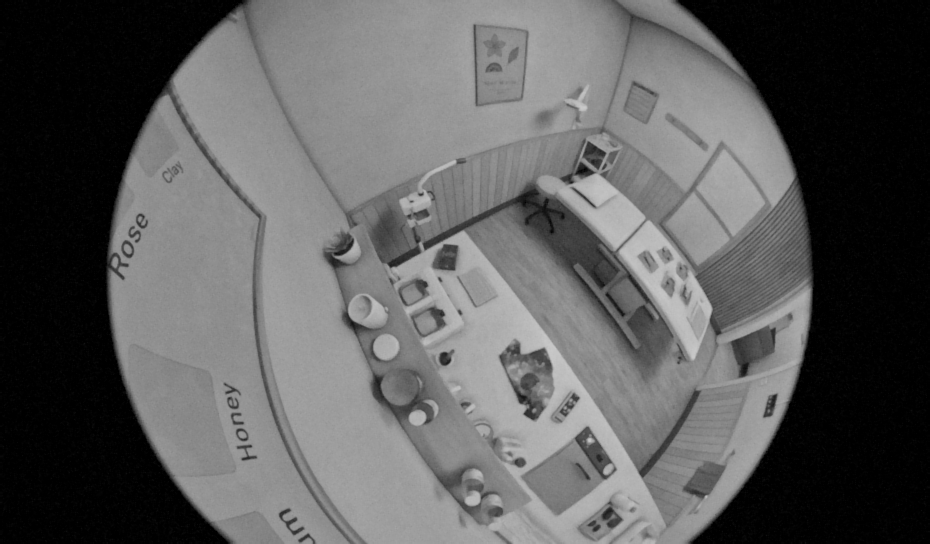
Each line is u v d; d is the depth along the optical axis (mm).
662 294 1053
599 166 2086
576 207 1430
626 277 1495
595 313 1749
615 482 489
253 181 262
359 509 119
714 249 1194
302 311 310
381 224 1560
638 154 1693
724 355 1178
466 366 855
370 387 396
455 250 1059
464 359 870
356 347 458
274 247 295
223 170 148
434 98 946
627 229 1314
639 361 1478
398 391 360
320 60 437
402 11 382
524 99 1205
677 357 1034
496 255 2088
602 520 364
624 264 1236
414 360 467
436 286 917
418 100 913
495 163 1681
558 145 1867
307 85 509
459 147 1365
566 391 768
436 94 927
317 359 279
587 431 654
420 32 535
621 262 1261
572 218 2273
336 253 560
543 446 664
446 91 935
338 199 1166
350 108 752
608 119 1752
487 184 1865
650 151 1515
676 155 1214
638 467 945
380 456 247
